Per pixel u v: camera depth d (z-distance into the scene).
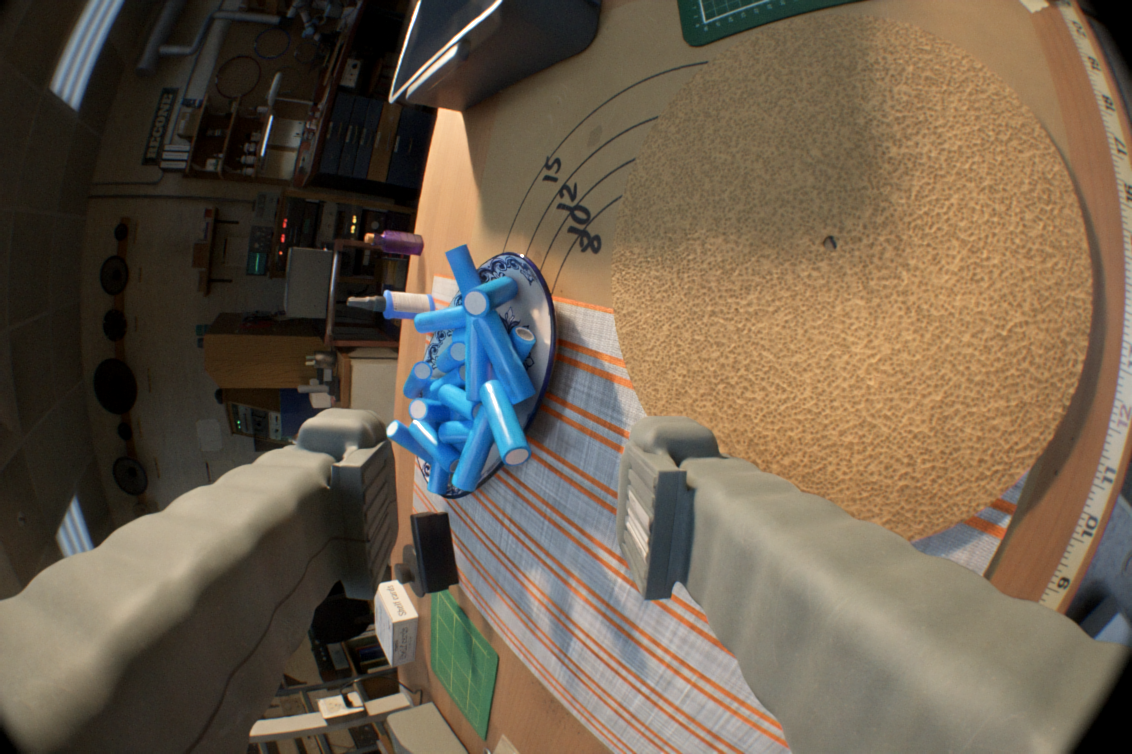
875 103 0.129
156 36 1.216
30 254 0.833
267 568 0.054
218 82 1.867
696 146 0.218
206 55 1.714
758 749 0.158
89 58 0.739
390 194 2.843
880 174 0.136
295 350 1.775
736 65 0.189
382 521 0.109
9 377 0.711
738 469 0.104
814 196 0.165
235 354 1.583
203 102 1.725
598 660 0.276
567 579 0.308
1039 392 0.077
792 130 0.169
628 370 0.261
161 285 2.078
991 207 0.092
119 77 1.241
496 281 0.315
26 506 0.725
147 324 2.059
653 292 0.246
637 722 0.238
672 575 0.096
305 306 1.454
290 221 2.173
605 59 0.278
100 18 0.608
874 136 0.134
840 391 0.158
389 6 2.308
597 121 0.288
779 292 0.184
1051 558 0.058
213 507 0.055
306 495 0.077
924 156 0.115
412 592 0.612
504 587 0.381
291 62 2.170
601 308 0.285
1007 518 0.085
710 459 0.112
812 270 0.169
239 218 2.362
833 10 0.133
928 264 0.122
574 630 0.299
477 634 0.429
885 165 0.133
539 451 0.338
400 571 0.565
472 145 0.449
